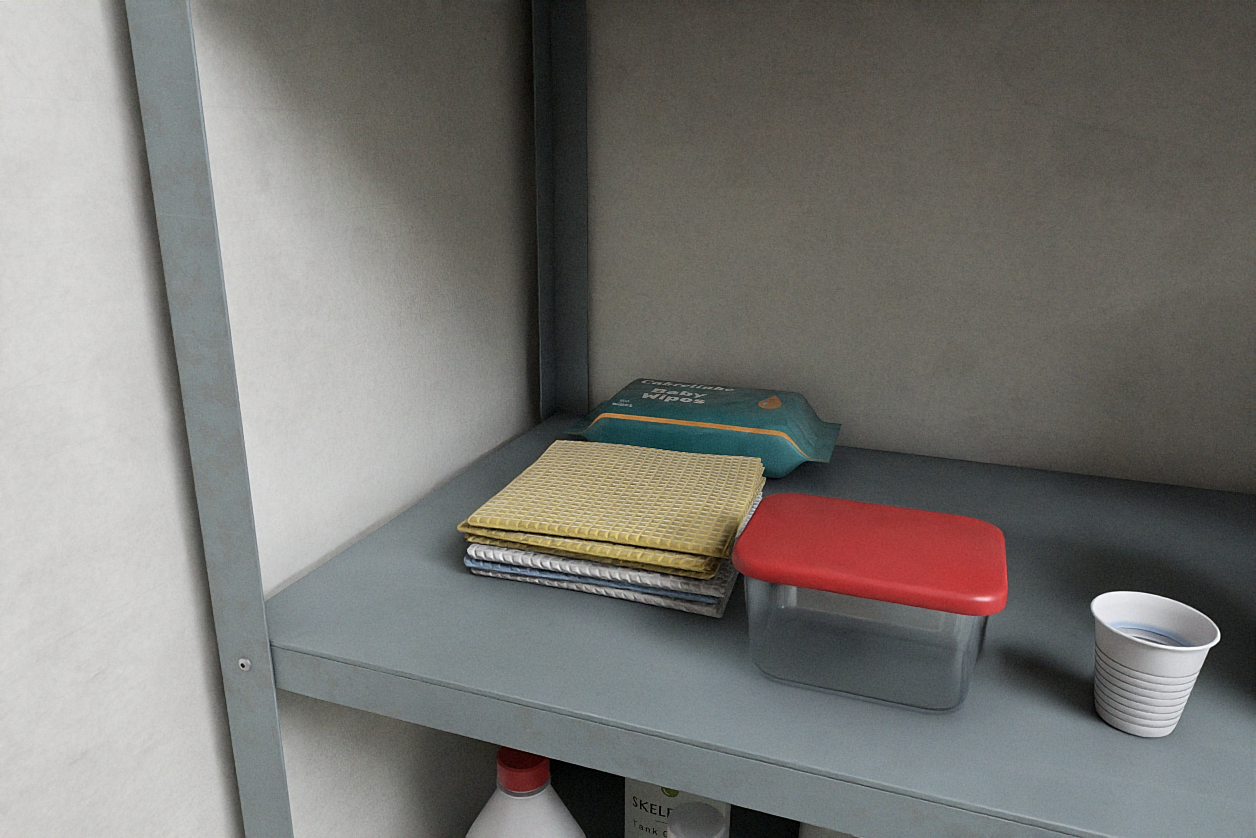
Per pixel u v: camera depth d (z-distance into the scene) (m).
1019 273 0.714
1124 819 0.356
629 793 0.796
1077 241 0.694
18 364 0.388
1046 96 0.674
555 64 0.784
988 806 0.362
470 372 0.755
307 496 0.576
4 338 0.381
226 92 0.478
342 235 0.580
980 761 0.388
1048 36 0.663
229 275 0.494
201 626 0.503
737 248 0.786
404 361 0.662
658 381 0.789
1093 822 0.354
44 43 0.383
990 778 0.378
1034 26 0.664
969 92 0.691
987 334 0.735
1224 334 0.677
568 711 0.421
